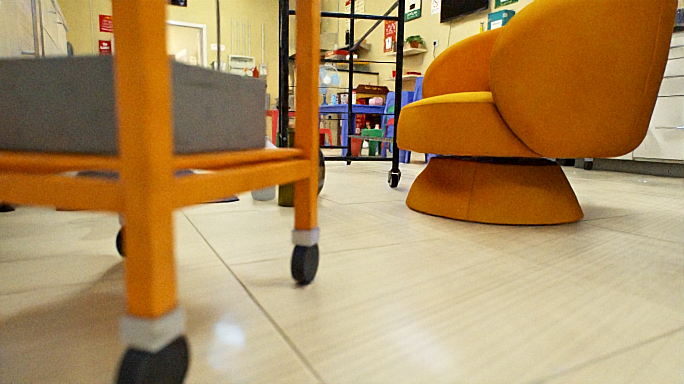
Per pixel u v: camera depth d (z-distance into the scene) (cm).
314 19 64.9
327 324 56.4
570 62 101.2
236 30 835.8
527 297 67.1
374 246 94.6
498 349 50.9
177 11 783.8
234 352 48.9
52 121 45.7
